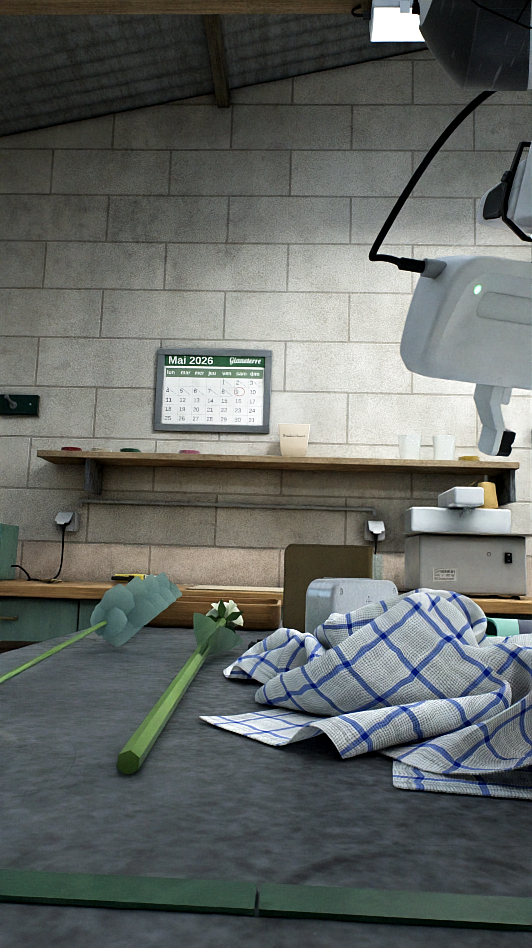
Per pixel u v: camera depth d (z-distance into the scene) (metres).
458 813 0.205
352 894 0.149
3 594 2.057
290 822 0.193
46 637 2.069
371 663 0.307
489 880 0.161
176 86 2.911
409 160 2.896
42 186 2.949
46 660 0.496
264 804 0.208
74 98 2.868
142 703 0.353
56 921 0.136
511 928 0.138
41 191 2.946
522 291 0.410
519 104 2.910
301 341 2.808
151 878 0.153
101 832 0.182
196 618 0.569
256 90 2.969
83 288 2.878
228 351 2.801
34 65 2.651
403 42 2.917
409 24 1.958
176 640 0.658
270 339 2.815
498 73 0.325
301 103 2.952
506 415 2.732
